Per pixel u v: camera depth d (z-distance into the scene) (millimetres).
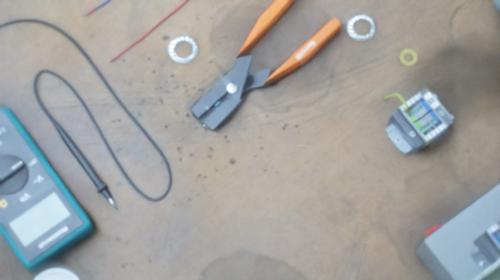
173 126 1294
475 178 1275
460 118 1292
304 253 1256
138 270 1254
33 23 1327
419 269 1250
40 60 1315
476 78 1304
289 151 1285
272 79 1294
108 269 1254
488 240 1142
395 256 1254
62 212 1232
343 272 1250
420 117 1258
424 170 1278
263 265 1253
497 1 1312
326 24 1304
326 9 1327
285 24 1323
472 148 1283
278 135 1290
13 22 1325
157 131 1293
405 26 1320
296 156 1283
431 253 1180
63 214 1232
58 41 1321
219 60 1313
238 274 1251
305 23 1323
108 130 1294
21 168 1238
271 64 1311
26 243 1224
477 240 1148
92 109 1300
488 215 1178
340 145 1286
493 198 1183
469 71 1306
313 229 1263
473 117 1292
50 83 1308
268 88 1304
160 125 1294
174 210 1270
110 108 1300
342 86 1303
